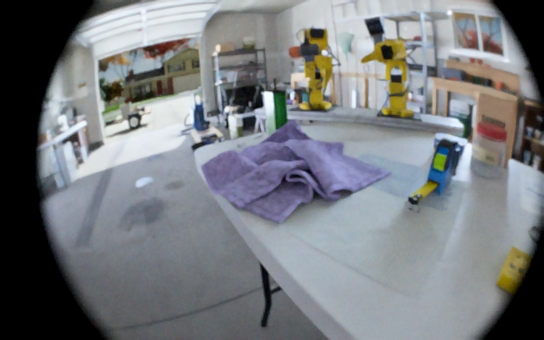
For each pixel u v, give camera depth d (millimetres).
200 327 770
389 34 3141
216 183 375
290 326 805
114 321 657
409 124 668
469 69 2200
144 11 2573
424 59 2443
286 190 350
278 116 531
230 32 5060
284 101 525
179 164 2621
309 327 795
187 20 3973
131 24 2943
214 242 1340
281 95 517
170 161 2743
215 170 387
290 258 225
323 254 227
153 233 1390
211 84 5267
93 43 2872
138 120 5445
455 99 2565
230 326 795
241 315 857
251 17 5191
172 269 1096
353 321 149
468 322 112
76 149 2987
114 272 979
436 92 2361
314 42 542
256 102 5667
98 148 3983
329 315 159
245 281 1055
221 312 865
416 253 208
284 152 447
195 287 994
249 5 4466
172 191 1980
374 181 360
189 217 1592
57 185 2043
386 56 460
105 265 1012
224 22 4880
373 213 286
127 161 2894
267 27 5519
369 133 629
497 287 129
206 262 1173
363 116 725
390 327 136
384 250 221
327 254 227
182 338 694
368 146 527
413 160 437
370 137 593
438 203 287
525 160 1574
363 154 481
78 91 3312
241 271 1121
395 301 159
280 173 353
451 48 2336
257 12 5158
